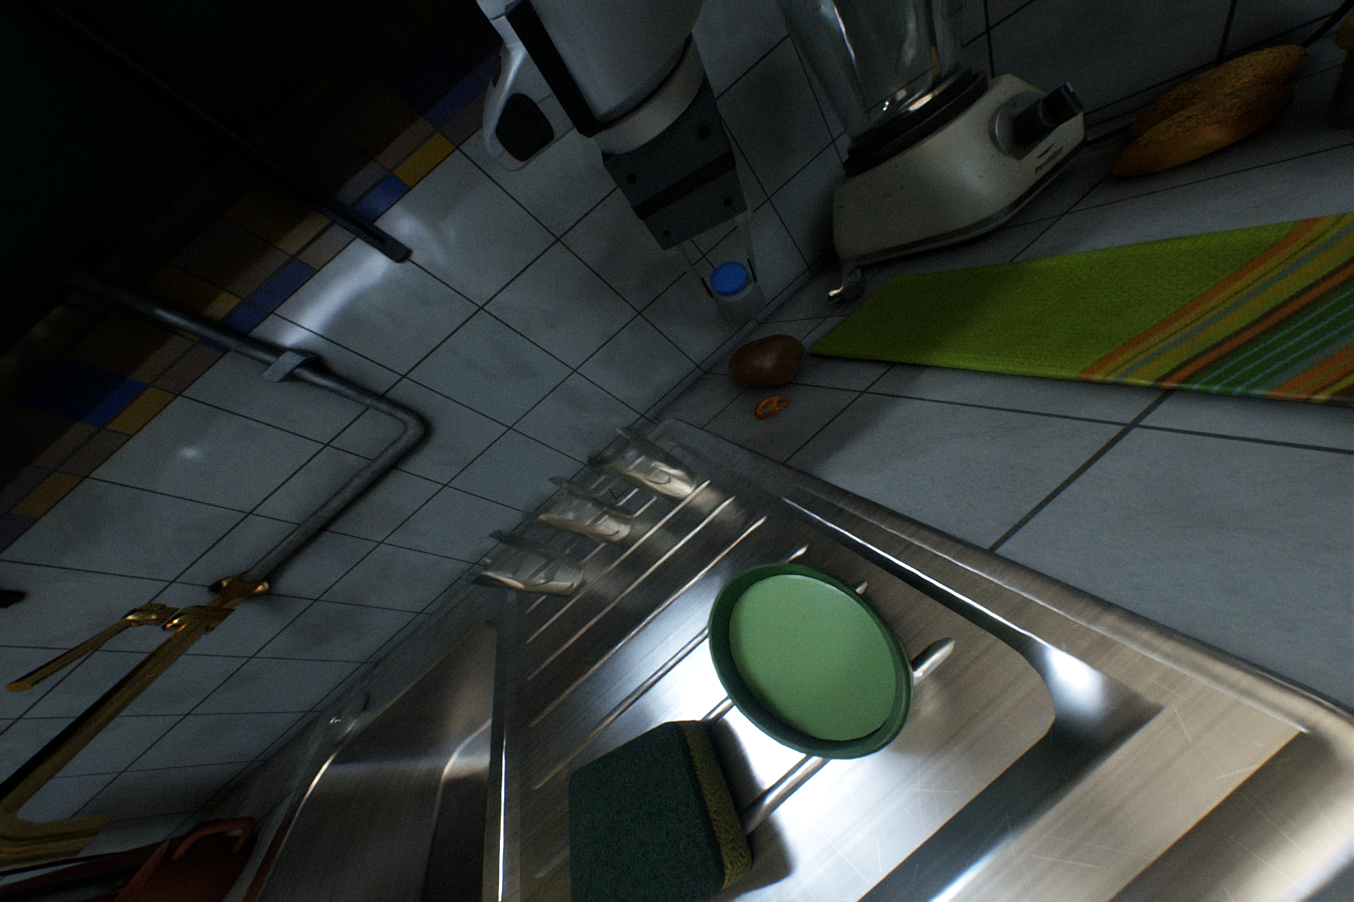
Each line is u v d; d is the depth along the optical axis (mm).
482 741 483
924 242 363
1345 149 196
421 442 426
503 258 375
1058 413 193
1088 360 191
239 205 286
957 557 173
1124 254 218
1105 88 335
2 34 162
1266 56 245
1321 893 83
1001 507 179
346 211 308
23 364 286
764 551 253
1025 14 323
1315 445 131
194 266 291
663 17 129
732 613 206
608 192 387
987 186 301
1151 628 123
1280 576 116
